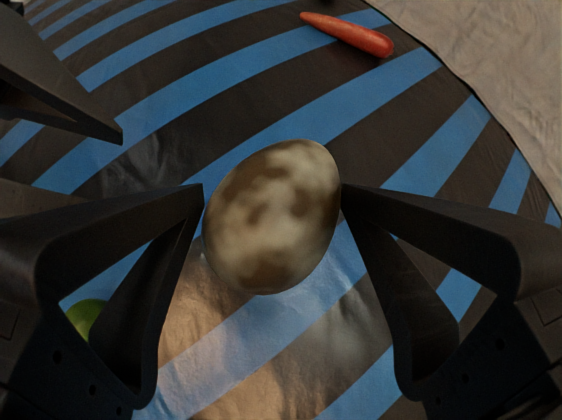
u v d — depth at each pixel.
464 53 0.360
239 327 0.231
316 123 0.312
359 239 0.089
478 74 0.371
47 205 0.055
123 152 0.269
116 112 0.285
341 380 0.224
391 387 0.225
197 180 0.270
